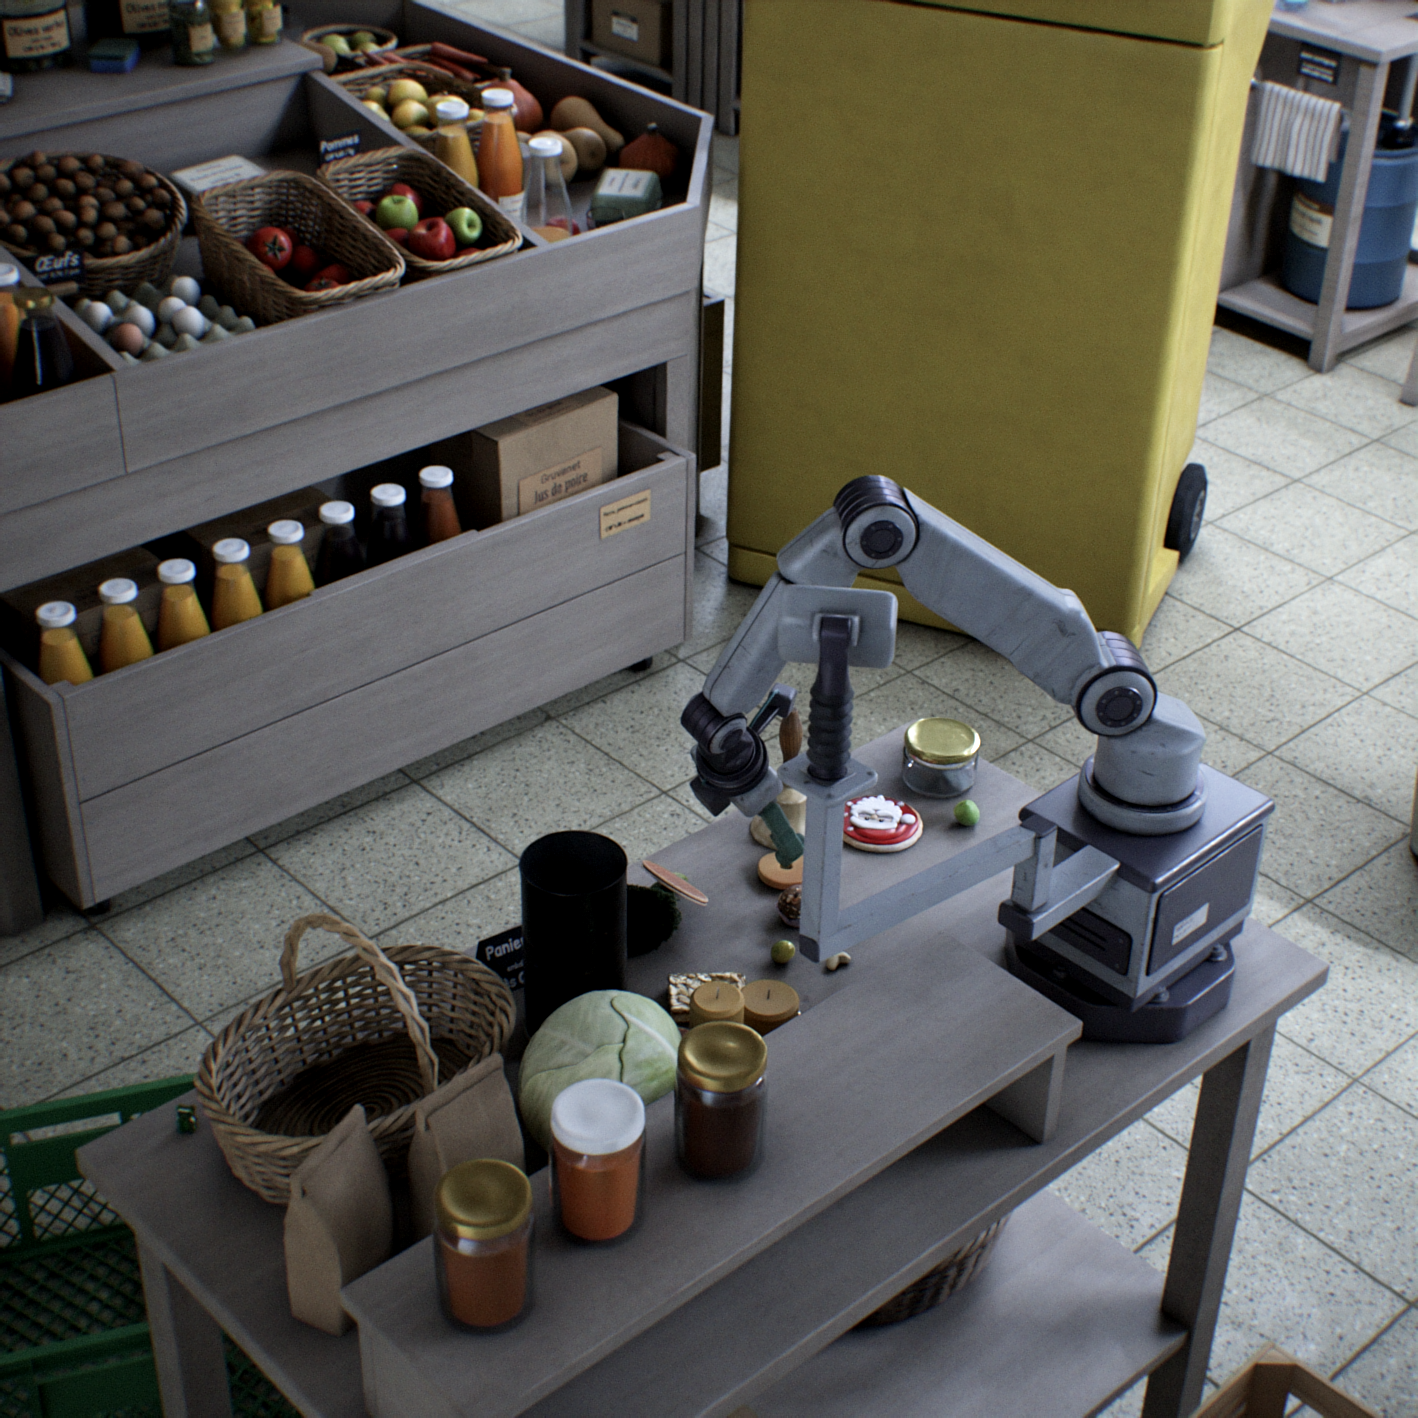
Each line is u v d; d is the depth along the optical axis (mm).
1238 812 2216
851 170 3972
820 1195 1871
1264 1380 2531
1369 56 5014
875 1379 2544
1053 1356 2581
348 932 1999
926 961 2128
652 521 3957
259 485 3465
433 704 3774
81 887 3420
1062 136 3801
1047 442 4079
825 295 4106
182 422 3306
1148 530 4109
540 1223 1834
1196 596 4512
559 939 2125
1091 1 3676
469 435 3827
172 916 3558
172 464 3339
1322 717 4159
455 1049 2199
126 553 3611
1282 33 5158
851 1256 2003
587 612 3939
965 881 1984
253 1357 1912
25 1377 2555
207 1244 1987
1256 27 4035
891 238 4005
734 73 6561
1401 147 5339
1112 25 3682
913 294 4040
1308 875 3756
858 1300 1961
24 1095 3213
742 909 2408
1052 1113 2115
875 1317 2589
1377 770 4021
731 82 6570
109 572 3559
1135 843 2167
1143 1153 3198
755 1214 1851
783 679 4200
